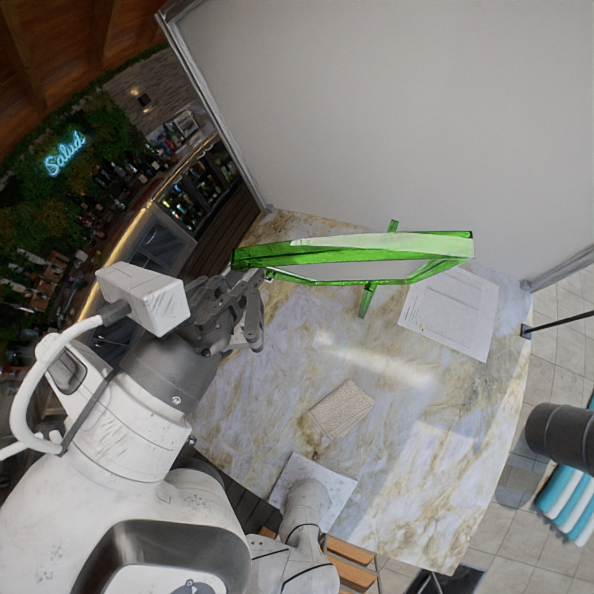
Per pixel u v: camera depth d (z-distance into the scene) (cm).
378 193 67.4
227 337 15.5
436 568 30.2
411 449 52.8
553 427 69.2
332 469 55.7
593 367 84.0
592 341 91.3
